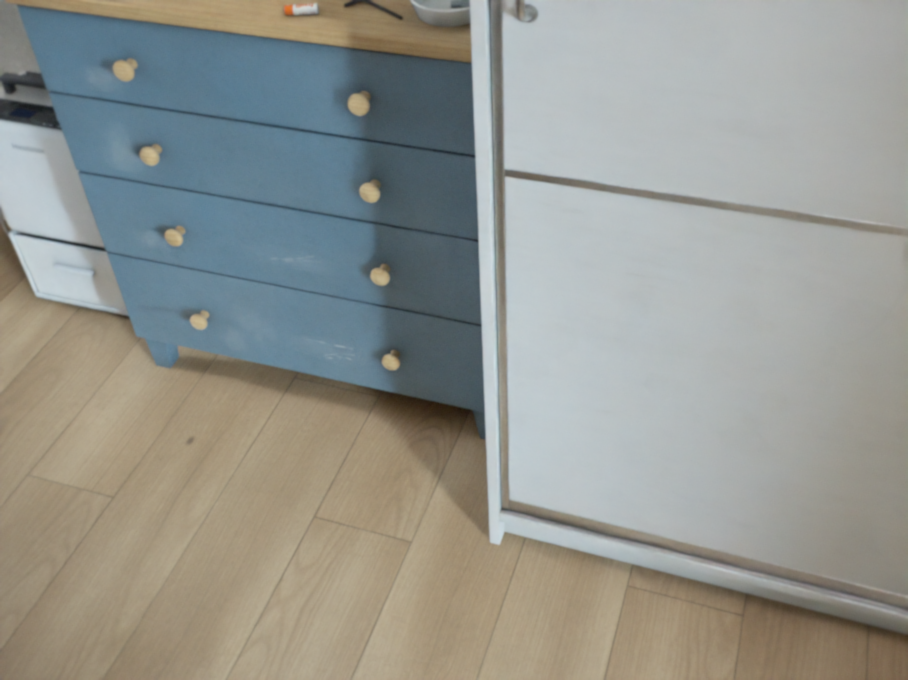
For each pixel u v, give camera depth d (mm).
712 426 1451
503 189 1288
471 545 1804
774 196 1171
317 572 1777
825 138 1104
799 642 1640
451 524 1839
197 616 1724
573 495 1660
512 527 1805
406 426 2020
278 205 1720
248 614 1722
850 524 1492
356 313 1828
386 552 1801
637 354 1405
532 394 1530
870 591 1573
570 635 1665
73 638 1705
